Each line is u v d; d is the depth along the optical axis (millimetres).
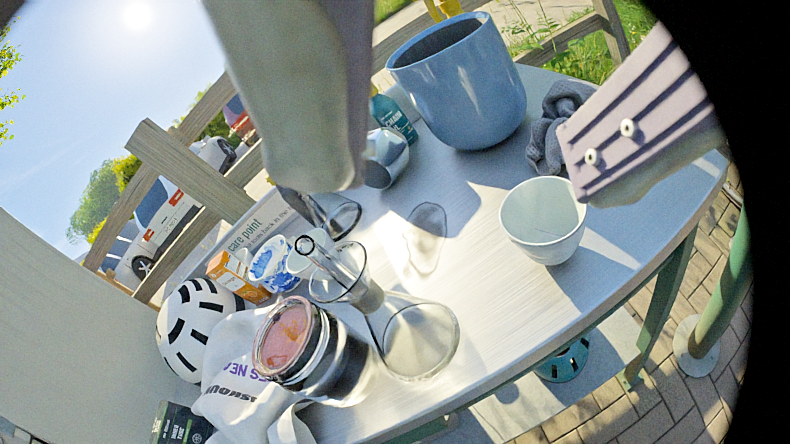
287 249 479
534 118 340
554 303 225
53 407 423
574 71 1143
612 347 554
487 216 322
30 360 425
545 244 195
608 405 669
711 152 126
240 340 490
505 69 272
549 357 343
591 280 208
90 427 470
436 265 337
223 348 489
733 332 370
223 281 511
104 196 41581
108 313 662
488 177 349
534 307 236
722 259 474
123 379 604
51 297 537
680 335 558
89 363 549
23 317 450
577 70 1067
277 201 624
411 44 360
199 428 437
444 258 335
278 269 469
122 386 591
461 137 351
